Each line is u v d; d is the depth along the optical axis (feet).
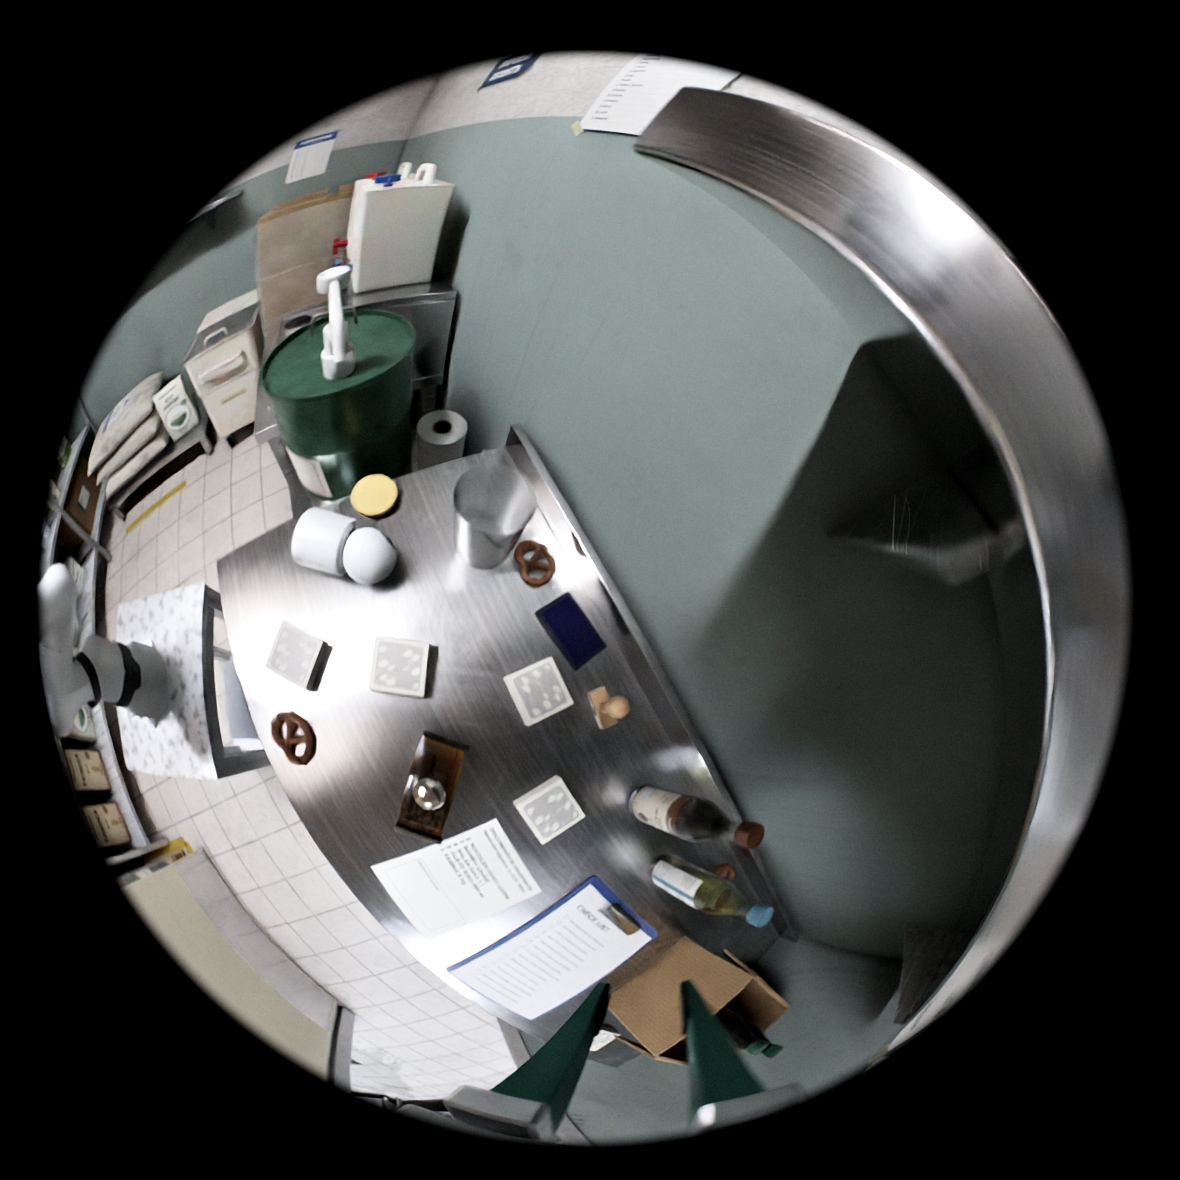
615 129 0.342
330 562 1.201
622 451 1.373
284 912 1.828
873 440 0.598
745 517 1.048
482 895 1.159
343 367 1.109
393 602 1.463
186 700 0.989
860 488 0.688
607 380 1.243
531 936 1.137
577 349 1.276
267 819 2.368
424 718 1.367
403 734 1.305
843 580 0.834
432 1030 1.663
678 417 1.077
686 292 0.775
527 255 1.147
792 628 1.053
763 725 1.325
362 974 1.872
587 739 1.632
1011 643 0.184
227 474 3.221
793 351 0.650
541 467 1.788
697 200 0.498
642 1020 0.793
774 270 0.530
